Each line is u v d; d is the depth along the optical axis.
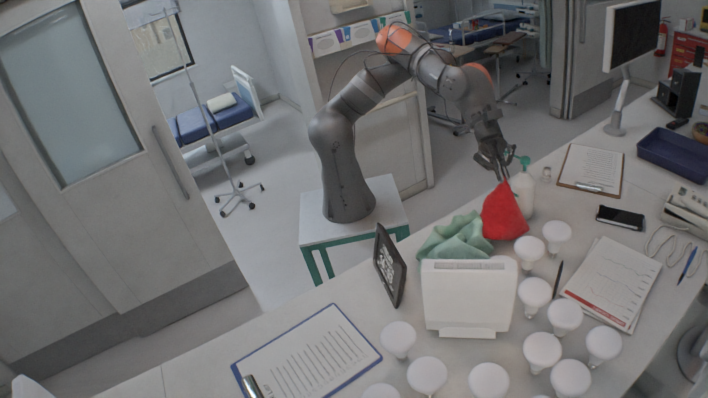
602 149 1.292
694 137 1.200
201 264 2.274
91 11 1.381
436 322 0.799
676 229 0.897
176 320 2.351
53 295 1.865
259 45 5.310
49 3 1.258
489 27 4.540
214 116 3.703
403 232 1.507
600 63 3.468
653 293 0.761
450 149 3.552
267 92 5.712
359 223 1.525
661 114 1.434
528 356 0.636
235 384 0.808
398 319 0.891
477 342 0.792
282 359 0.846
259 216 3.234
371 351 0.825
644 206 1.006
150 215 1.969
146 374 0.857
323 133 1.333
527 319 0.808
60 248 1.792
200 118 3.733
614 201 1.057
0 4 1.128
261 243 2.919
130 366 2.089
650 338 0.674
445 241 1.011
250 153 4.351
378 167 2.759
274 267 2.664
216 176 4.044
